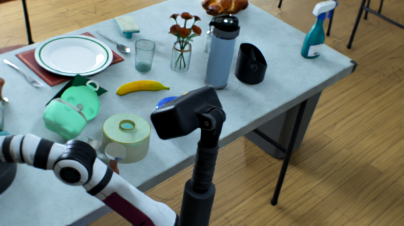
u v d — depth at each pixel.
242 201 2.717
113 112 1.899
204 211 1.015
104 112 1.892
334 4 2.230
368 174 2.987
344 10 4.410
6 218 1.505
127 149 1.687
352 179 2.940
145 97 1.984
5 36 3.514
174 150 1.796
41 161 1.134
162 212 1.202
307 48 2.297
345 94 3.528
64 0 3.949
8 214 1.516
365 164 3.045
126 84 1.976
